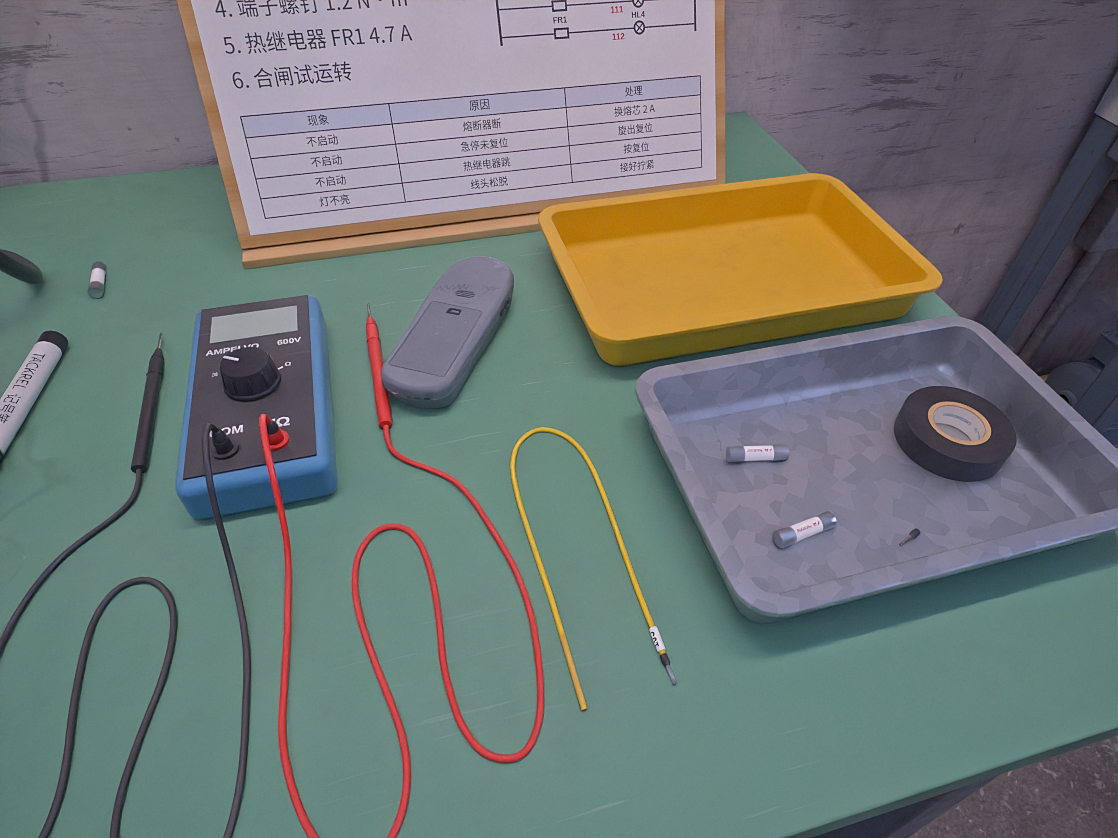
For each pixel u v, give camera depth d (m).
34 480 0.432
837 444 0.463
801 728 0.341
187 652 0.360
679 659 0.363
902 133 0.922
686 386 0.461
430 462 0.449
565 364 0.516
